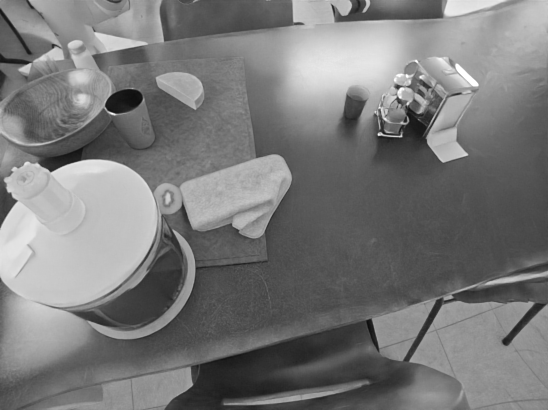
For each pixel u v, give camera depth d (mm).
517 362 1144
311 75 839
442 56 921
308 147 702
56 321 488
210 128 720
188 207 594
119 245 334
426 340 1186
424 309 1250
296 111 763
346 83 825
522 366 1139
